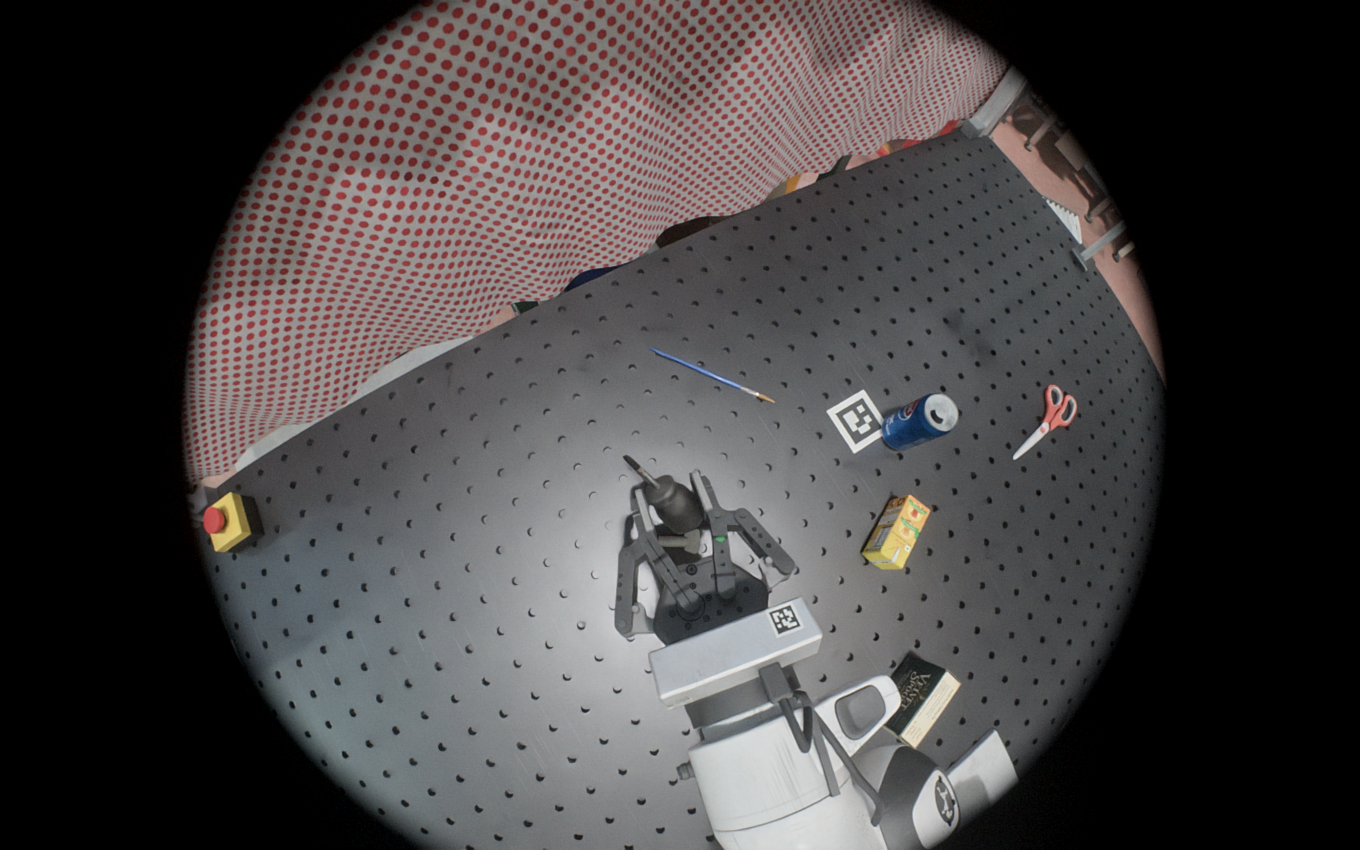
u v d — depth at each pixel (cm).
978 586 64.1
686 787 53.8
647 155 56.5
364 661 54.6
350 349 58.1
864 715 22.6
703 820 52.7
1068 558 66.4
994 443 70.9
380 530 59.6
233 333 41.4
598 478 64.2
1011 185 89.3
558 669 56.8
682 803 53.2
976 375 74.2
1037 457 71.0
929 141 90.1
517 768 52.8
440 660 55.7
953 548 65.5
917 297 77.5
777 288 75.4
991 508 67.7
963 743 57.4
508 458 63.9
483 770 52.3
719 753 21.9
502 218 51.9
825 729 21.3
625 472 64.7
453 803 50.5
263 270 39.4
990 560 65.4
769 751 21.1
